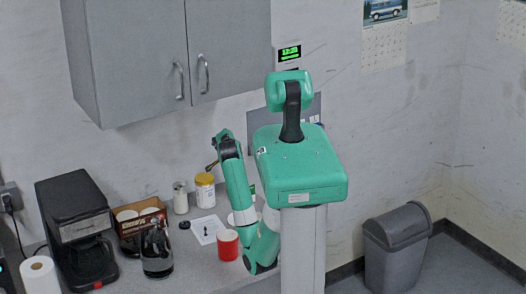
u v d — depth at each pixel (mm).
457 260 3731
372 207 3526
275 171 1570
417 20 3150
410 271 3435
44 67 2247
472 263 3697
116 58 2015
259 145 1694
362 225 3391
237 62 2266
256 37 2267
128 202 2667
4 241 2421
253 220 2158
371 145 3323
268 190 1539
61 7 2155
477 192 3652
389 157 3437
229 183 2145
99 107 2050
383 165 3436
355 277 3640
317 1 2779
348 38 2956
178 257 2384
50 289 1973
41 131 2336
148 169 2657
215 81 2249
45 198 2144
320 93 2992
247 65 2294
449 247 3848
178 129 2659
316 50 2883
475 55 3392
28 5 2126
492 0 3177
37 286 1944
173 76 2152
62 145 2405
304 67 2885
